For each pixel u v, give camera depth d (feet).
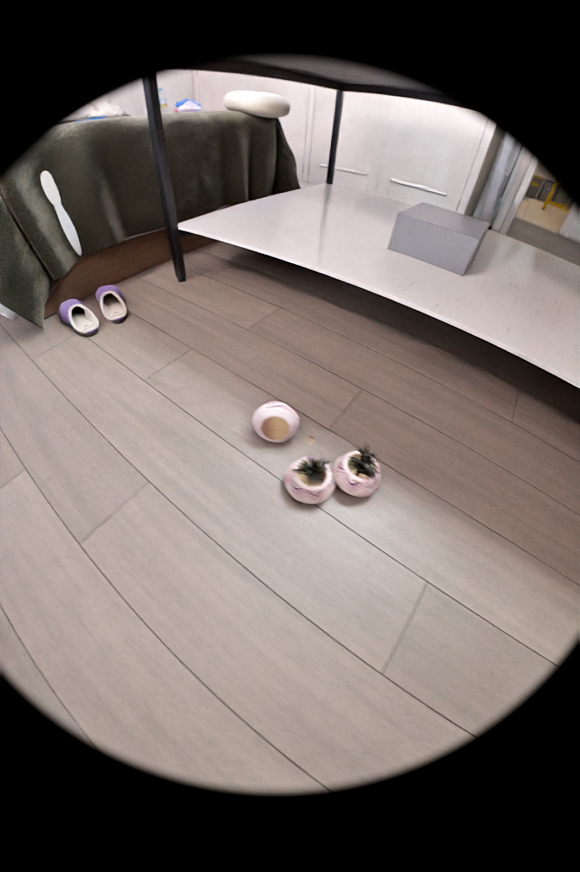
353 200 4.671
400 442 2.438
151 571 1.747
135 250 3.925
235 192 4.544
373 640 1.554
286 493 2.123
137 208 3.504
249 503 2.065
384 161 6.075
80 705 1.262
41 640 1.436
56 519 1.902
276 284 4.037
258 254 4.694
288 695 1.377
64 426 2.401
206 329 3.310
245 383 2.792
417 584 1.751
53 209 2.817
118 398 2.621
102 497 2.030
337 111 4.455
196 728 1.257
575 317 2.615
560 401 2.866
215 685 1.393
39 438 2.311
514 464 2.334
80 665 1.386
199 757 1.174
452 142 5.022
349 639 1.558
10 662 1.335
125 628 1.534
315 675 1.441
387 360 3.098
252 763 1.171
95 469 2.165
